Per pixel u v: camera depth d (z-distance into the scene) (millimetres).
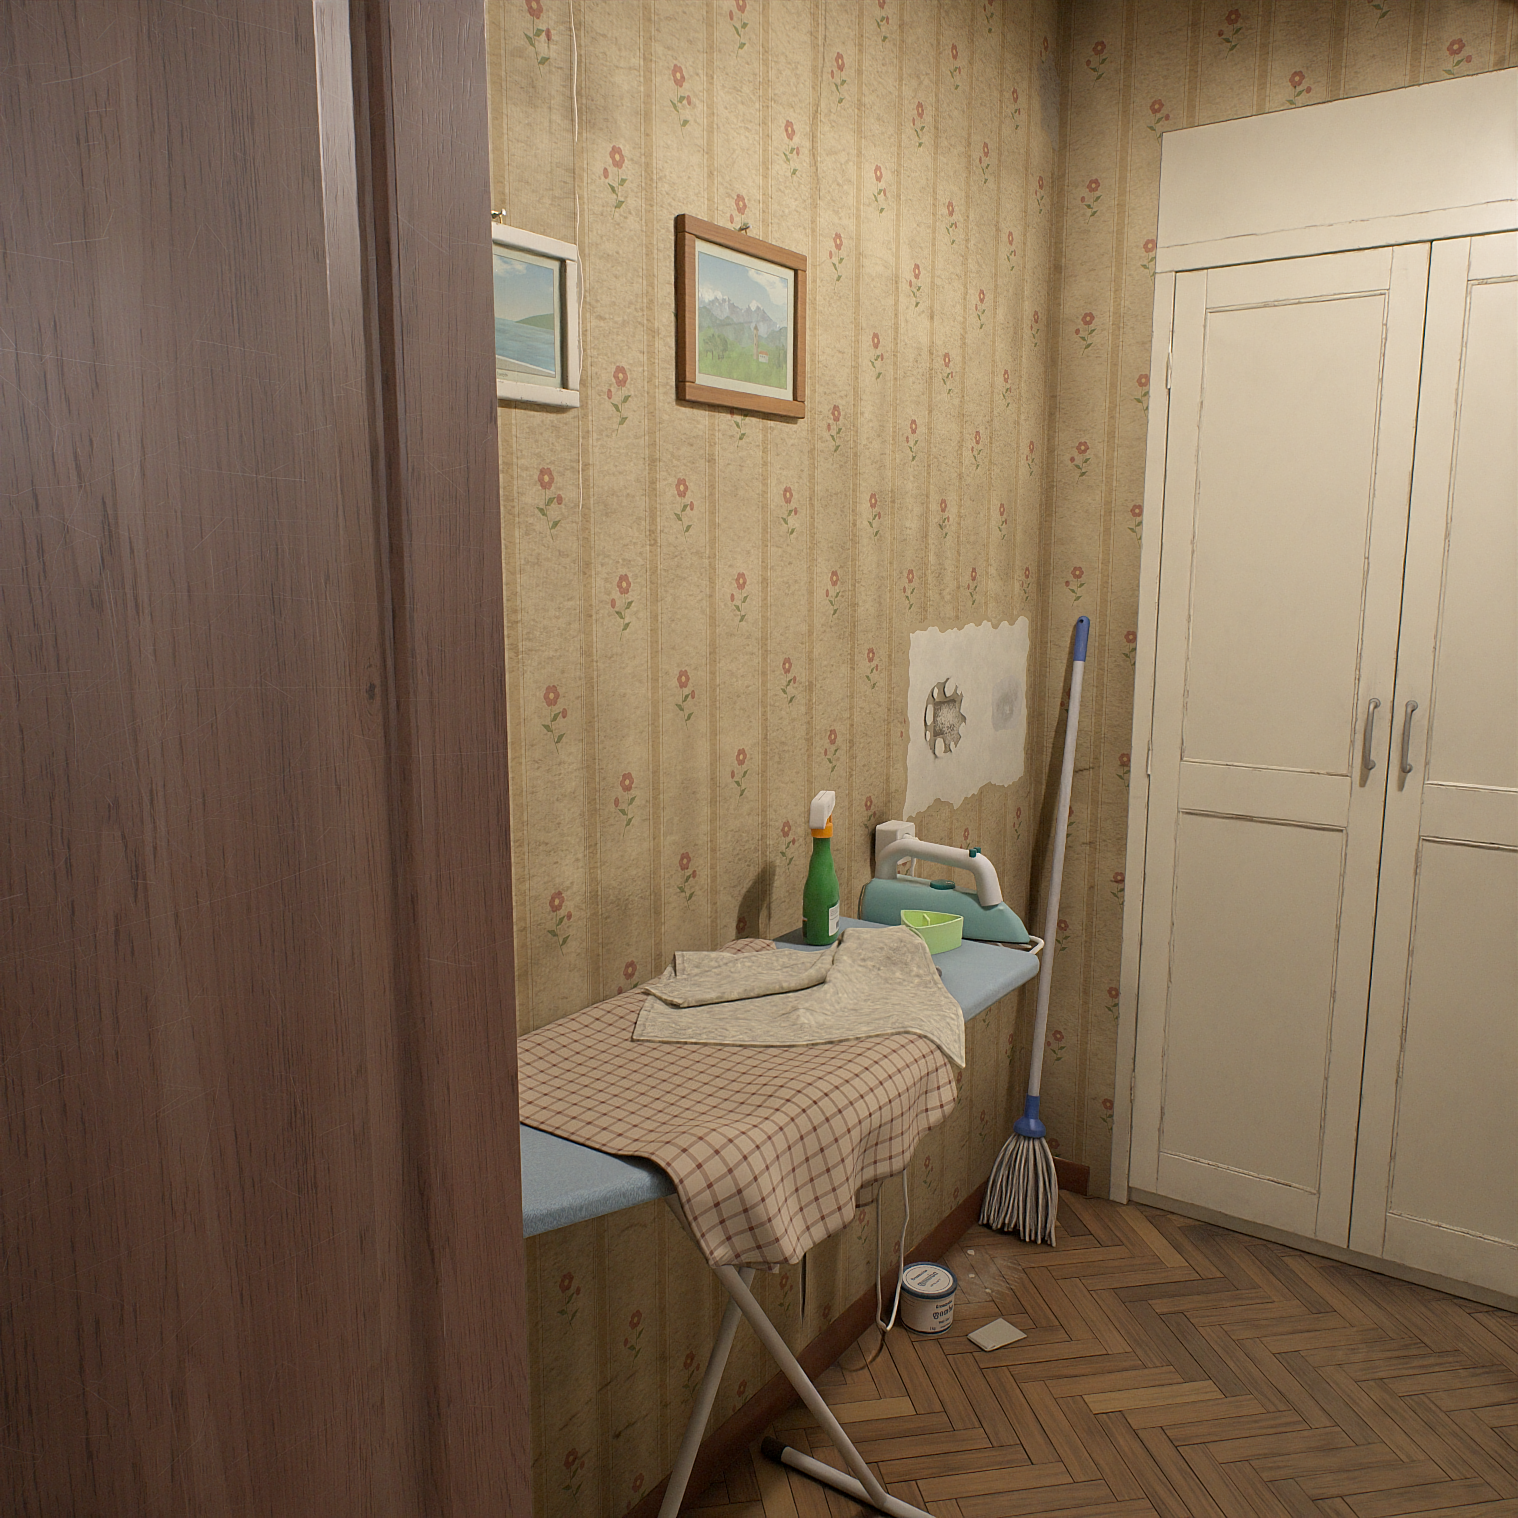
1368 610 2446
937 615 2420
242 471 624
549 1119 1325
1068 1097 2943
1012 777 2779
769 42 1823
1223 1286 2576
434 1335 788
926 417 2311
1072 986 2900
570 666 1607
